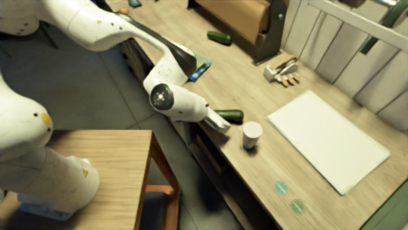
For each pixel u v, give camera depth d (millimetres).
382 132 740
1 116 314
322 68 882
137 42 1077
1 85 362
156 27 1149
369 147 694
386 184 635
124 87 2105
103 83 2144
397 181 640
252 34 866
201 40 1071
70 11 468
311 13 805
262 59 965
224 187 1298
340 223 576
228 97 846
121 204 591
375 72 715
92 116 1902
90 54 2423
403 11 501
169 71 536
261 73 923
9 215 581
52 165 461
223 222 1377
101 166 659
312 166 672
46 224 565
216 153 1428
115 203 593
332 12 616
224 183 1286
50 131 376
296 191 627
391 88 698
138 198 600
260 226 1144
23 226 564
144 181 653
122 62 2329
